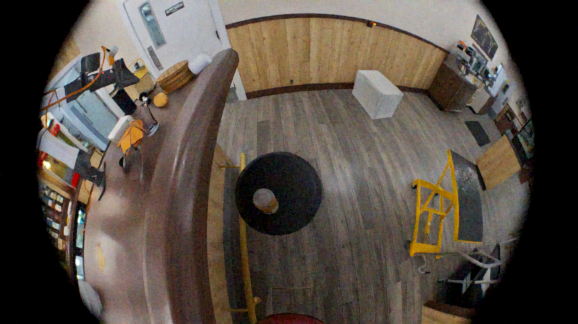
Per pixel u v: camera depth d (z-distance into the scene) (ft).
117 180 0.833
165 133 1.058
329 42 4.663
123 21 1.528
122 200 0.718
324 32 4.283
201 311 0.390
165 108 1.304
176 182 0.685
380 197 3.859
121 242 0.523
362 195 3.979
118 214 0.647
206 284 0.558
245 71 5.538
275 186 1.798
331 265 3.049
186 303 0.366
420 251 2.431
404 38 3.905
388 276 2.537
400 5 2.569
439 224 2.894
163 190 0.645
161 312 0.261
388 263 2.759
